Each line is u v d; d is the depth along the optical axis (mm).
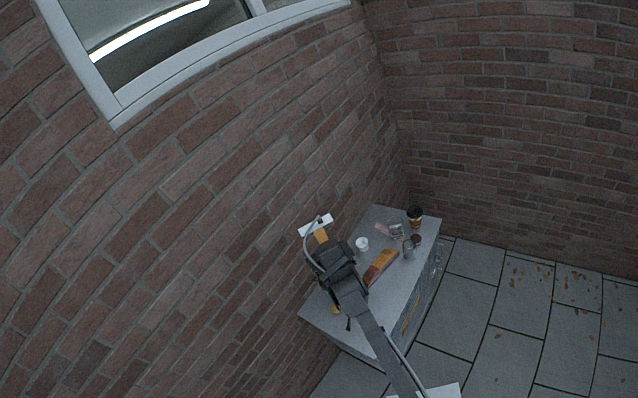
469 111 1135
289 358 1128
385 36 1130
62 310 390
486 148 1207
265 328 956
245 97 706
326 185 1080
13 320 283
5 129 262
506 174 1214
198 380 727
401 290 974
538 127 901
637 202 594
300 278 1065
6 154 273
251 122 741
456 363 1204
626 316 656
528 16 609
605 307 815
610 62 439
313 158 986
